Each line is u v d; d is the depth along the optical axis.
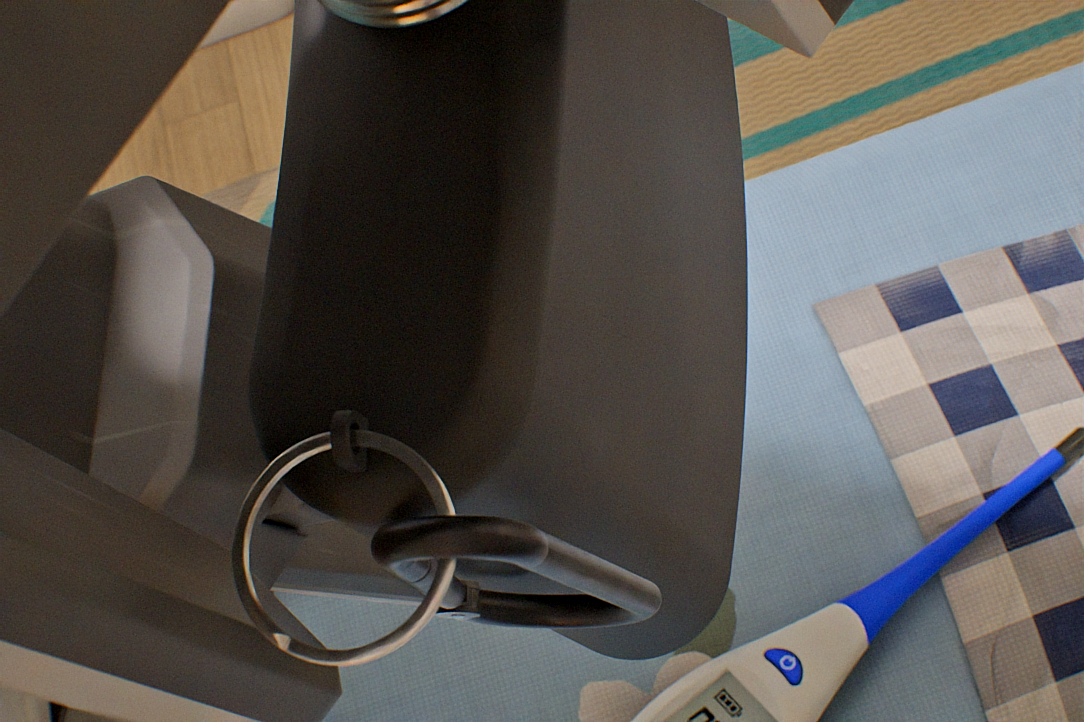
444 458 0.150
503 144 0.155
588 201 0.166
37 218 0.099
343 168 0.158
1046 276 0.459
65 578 0.130
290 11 1.827
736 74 1.672
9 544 0.126
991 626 0.418
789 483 0.447
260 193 1.724
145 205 0.251
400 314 0.153
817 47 0.158
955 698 0.413
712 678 0.413
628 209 0.181
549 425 0.159
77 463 0.242
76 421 0.243
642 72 0.188
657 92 0.195
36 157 0.097
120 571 0.137
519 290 0.153
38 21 0.094
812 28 0.156
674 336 0.201
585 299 0.166
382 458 0.151
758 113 1.646
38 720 0.470
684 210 0.206
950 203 0.477
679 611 0.222
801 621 0.418
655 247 0.192
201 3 0.099
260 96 1.789
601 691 0.432
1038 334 0.452
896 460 0.443
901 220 0.477
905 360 0.456
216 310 0.240
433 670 0.443
